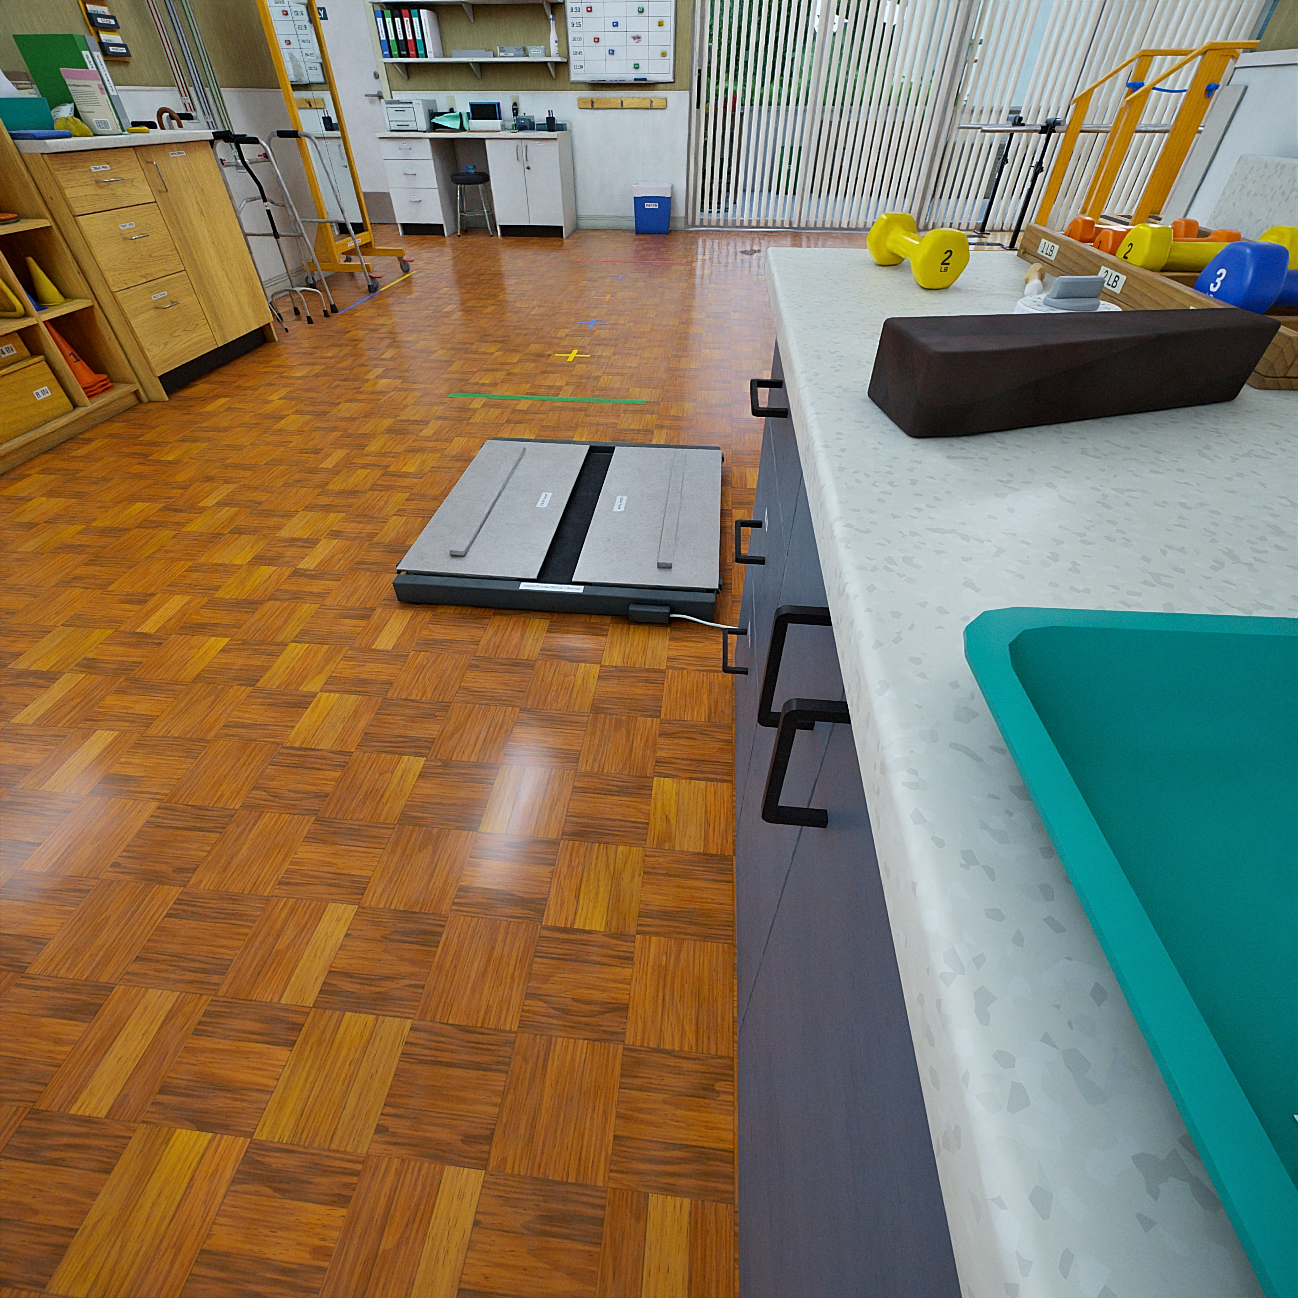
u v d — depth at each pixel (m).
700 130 5.598
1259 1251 0.087
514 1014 0.893
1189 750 0.186
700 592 1.554
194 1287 0.689
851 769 0.332
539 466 2.053
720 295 4.125
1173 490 0.316
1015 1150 0.118
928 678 0.214
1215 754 0.185
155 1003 0.905
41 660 1.456
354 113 5.888
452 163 5.885
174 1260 0.705
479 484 1.955
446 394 2.755
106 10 2.842
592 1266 0.701
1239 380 0.395
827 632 0.415
